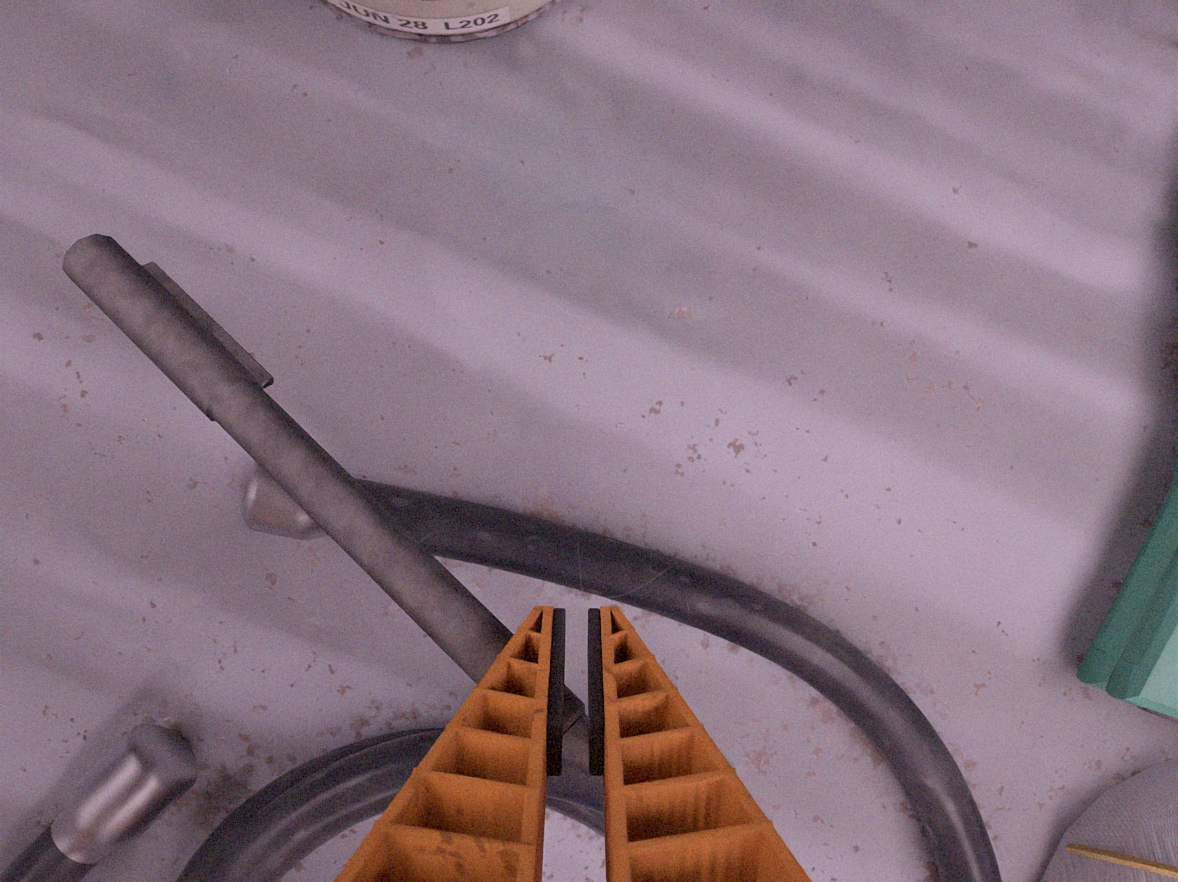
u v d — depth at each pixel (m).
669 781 0.103
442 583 0.151
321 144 0.260
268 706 0.264
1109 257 0.274
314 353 0.261
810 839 0.273
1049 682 0.276
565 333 0.265
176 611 0.261
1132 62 0.272
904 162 0.269
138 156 0.257
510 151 0.263
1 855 0.261
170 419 0.260
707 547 0.269
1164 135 0.274
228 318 0.260
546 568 0.250
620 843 0.092
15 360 0.257
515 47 0.262
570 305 0.265
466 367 0.264
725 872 0.095
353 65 0.260
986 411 0.273
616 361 0.266
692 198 0.266
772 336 0.269
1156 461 0.276
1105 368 0.274
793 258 0.268
